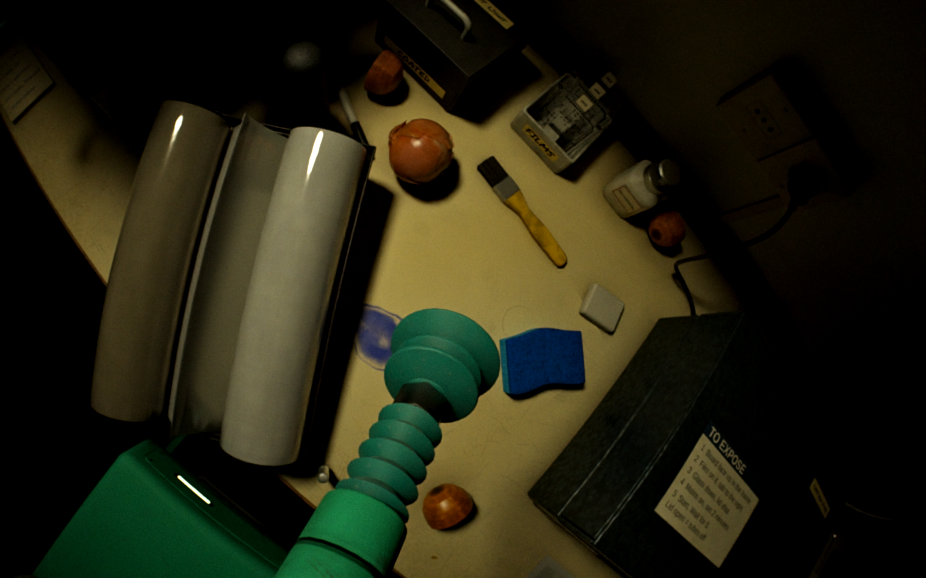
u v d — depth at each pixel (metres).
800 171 0.376
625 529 0.333
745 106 0.389
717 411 0.379
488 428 0.475
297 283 0.348
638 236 0.573
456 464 0.459
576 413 0.506
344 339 0.451
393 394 0.113
